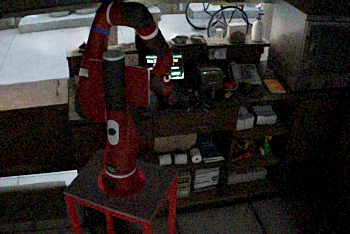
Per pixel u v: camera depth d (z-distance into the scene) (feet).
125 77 4.470
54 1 7.473
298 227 8.476
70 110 6.872
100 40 5.011
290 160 8.649
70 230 8.177
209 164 8.324
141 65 8.296
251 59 8.898
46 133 8.557
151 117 7.098
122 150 4.870
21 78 14.353
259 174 9.613
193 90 7.658
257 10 19.979
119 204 4.999
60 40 17.808
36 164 8.967
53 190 9.219
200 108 6.215
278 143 8.859
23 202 8.763
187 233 8.316
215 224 8.567
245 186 9.224
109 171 5.047
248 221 8.657
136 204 5.017
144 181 5.364
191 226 8.498
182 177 8.457
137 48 7.738
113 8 4.886
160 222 8.569
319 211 8.909
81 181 5.336
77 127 6.739
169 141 8.437
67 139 8.797
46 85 7.664
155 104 7.149
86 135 6.882
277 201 9.228
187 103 6.147
